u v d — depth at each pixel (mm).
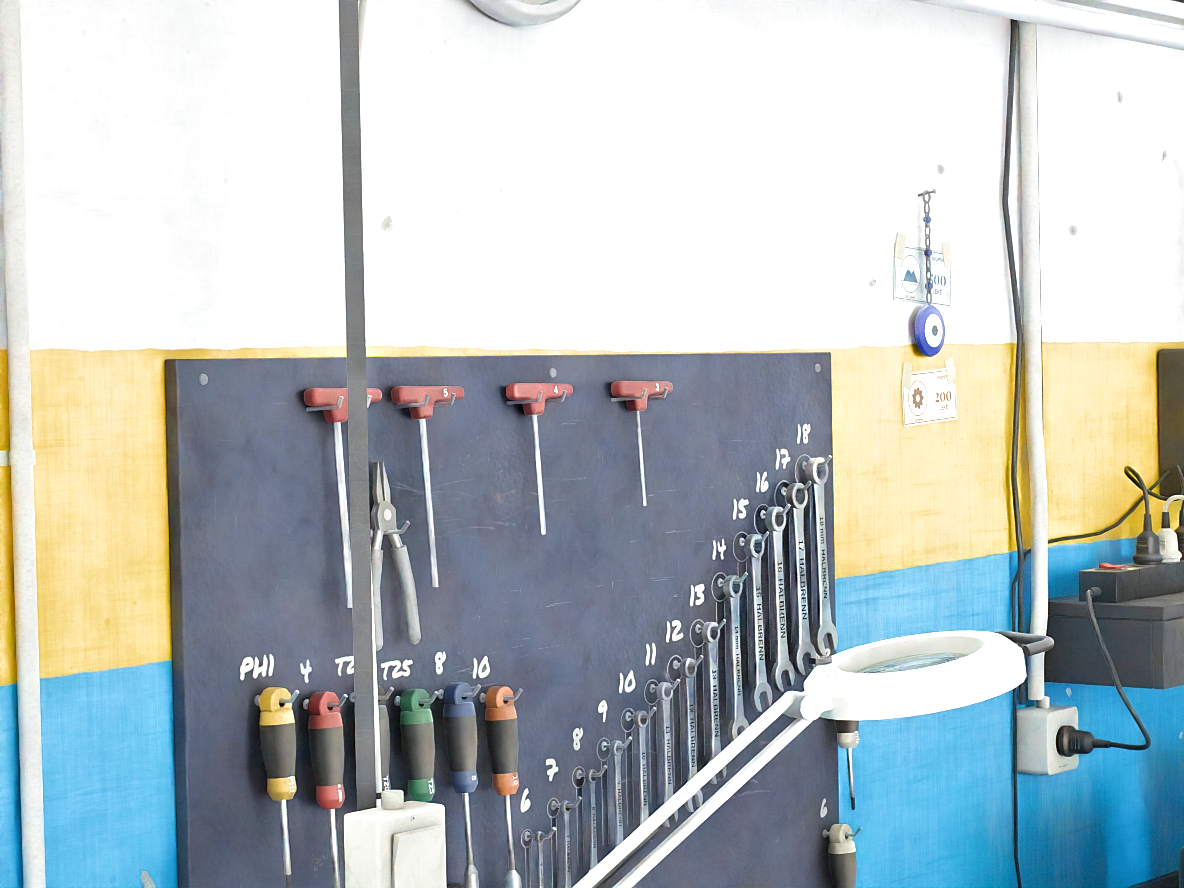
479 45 2606
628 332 2791
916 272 3229
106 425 2238
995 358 3379
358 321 2157
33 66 2176
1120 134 3638
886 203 3179
